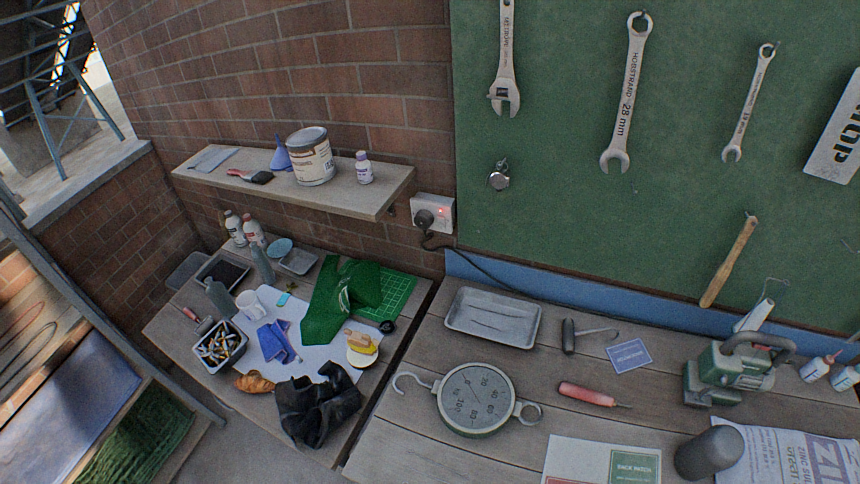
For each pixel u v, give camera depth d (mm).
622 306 917
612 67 533
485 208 874
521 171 762
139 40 990
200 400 1627
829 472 425
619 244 772
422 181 939
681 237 682
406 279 1211
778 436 525
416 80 747
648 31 436
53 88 4514
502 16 526
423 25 651
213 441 1448
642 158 617
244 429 1516
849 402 562
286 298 1170
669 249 716
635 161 628
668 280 770
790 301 621
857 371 545
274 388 893
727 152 489
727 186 558
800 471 451
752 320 626
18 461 726
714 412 668
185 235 1804
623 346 869
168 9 840
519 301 997
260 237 1340
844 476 407
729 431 491
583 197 737
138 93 1226
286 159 960
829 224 471
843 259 489
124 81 1215
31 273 963
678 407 705
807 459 463
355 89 823
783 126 430
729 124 486
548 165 724
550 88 612
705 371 634
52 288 919
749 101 419
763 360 574
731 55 413
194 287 1236
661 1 418
